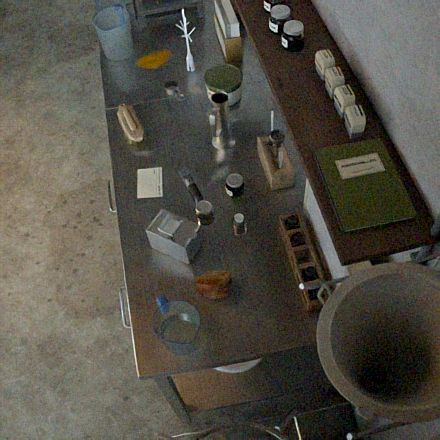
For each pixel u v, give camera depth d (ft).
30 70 12.016
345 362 3.117
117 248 8.703
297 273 4.973
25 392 7.160
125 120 6.525
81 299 8.131
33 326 7.881
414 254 3.771
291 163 5.686
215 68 6.681
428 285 3.026
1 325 7.932
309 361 6.419
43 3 13.787
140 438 6.583
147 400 6.945
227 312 4.908
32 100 11.339
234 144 6.298
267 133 6.354
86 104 11.074
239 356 4.599
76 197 9.499
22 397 7.110
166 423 6.695
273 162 5.718
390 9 3.580
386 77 3.888
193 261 5.324
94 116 10.815
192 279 5.188
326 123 4.189
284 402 6.712
